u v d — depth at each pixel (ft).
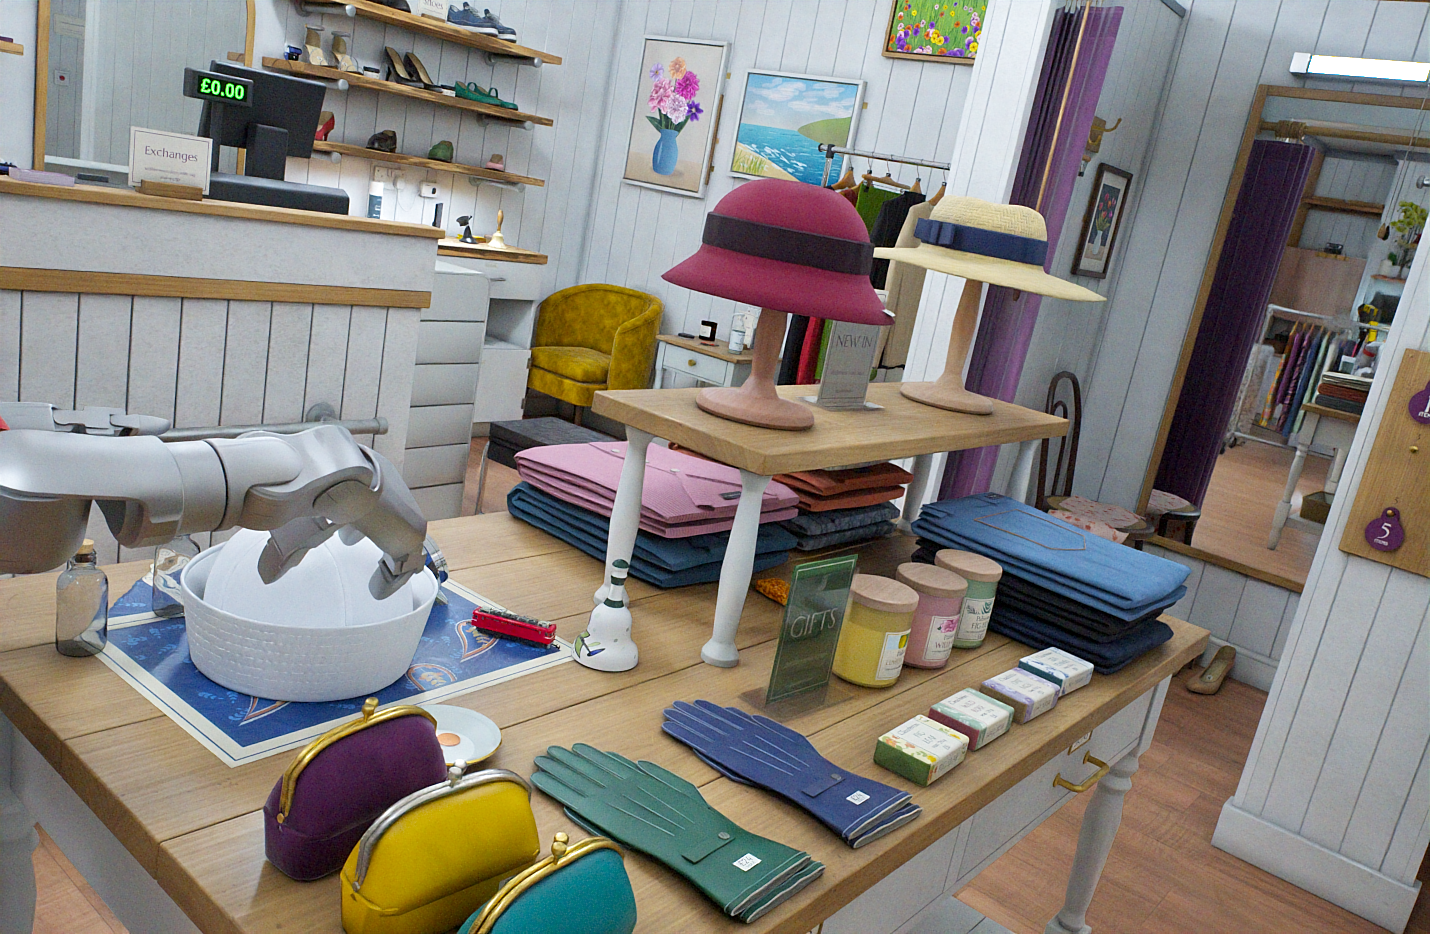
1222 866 8.394
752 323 15.965
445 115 15.705
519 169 16.983
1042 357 12.134
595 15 17.238
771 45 15.805
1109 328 13.110
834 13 15.119
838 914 3.141
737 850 2.753
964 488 10.207
